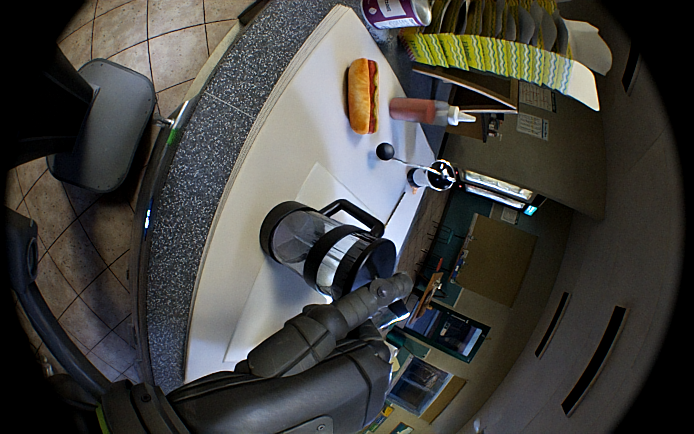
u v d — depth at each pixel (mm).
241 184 283
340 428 58
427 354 4325
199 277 272
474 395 3408
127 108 414
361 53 353
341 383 62
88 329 483
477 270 4169
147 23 368
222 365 335
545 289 3191
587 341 1133
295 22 237
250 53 218
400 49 446
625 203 1027
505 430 1580
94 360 470
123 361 672
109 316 626
